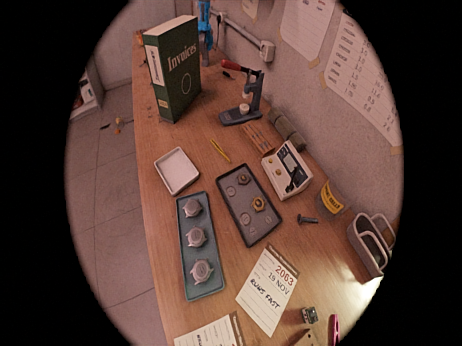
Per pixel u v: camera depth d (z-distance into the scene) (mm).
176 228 407
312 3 415
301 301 341
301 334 299
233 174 509
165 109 579
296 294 349
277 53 624
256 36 710
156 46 424
